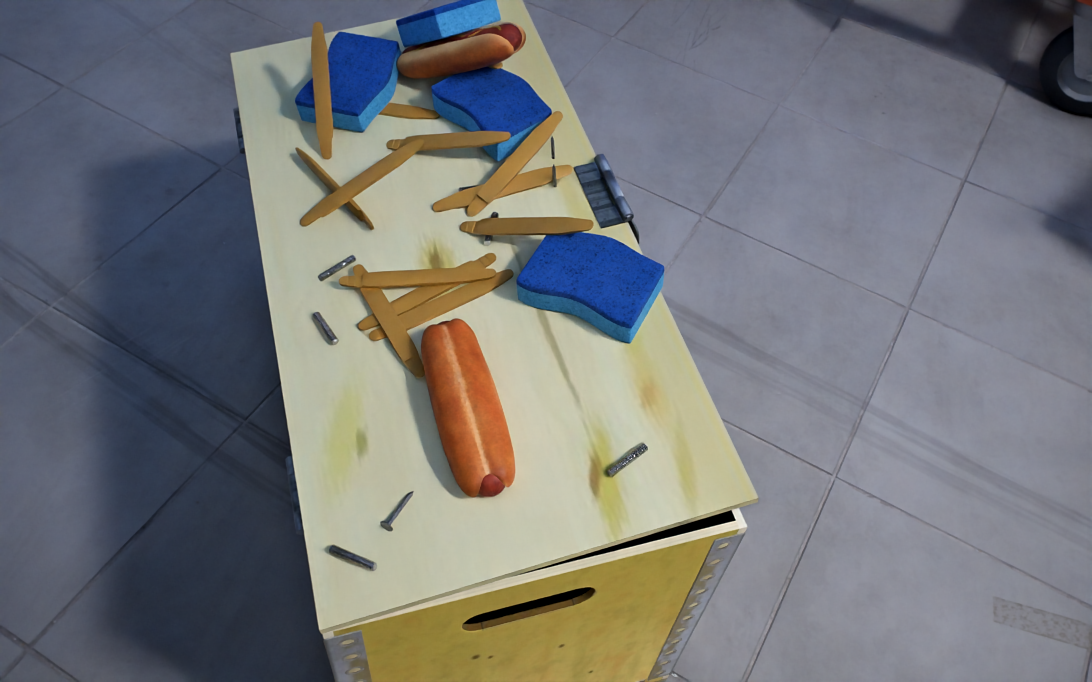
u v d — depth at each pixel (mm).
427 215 809
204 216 1272
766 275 1293
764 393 1169
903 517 1078
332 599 612
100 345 1130
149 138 1356
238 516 1010
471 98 852
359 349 728
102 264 1208
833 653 972
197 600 950
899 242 1355
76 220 1248
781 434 1134
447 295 752
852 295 1284
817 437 1135
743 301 1260
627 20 1638
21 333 1131
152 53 1474
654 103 1503
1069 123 1564
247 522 1006
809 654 969
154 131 1367
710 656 959
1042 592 1035
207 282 1203
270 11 1568
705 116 1494
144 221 1258
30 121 1357
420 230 799
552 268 734
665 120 1479
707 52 1601
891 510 1082
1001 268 1340
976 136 1521
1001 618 1012
